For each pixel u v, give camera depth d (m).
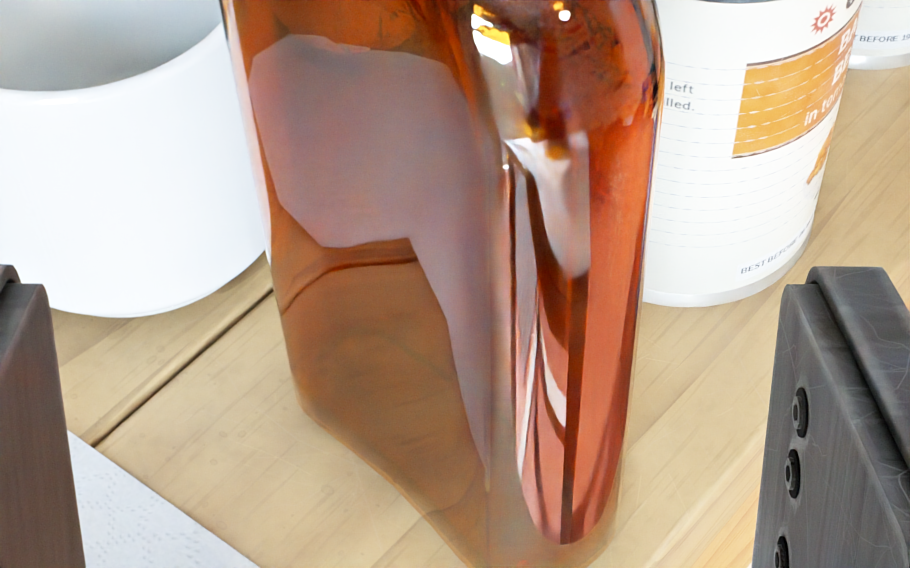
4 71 0.404
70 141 0.342
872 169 0.466
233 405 0.400
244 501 0.385
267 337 0.413
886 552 0.094
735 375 0.419
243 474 0.389
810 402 0.113
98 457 0.387
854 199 0.458
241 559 0.375
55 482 0.115
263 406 0.401
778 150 0.389
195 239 0.381
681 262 0.416
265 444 0.394
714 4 0.345
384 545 0.381
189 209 0.372
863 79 0.487
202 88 0.350
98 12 0.409
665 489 0.397
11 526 0.103
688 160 0.385
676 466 0.401
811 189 0.419
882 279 0.118
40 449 0.111
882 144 0.472
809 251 0.446
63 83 0.422
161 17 0.412
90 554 0.372
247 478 0.389
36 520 0.109
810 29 0.360
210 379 0.404
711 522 0.413
